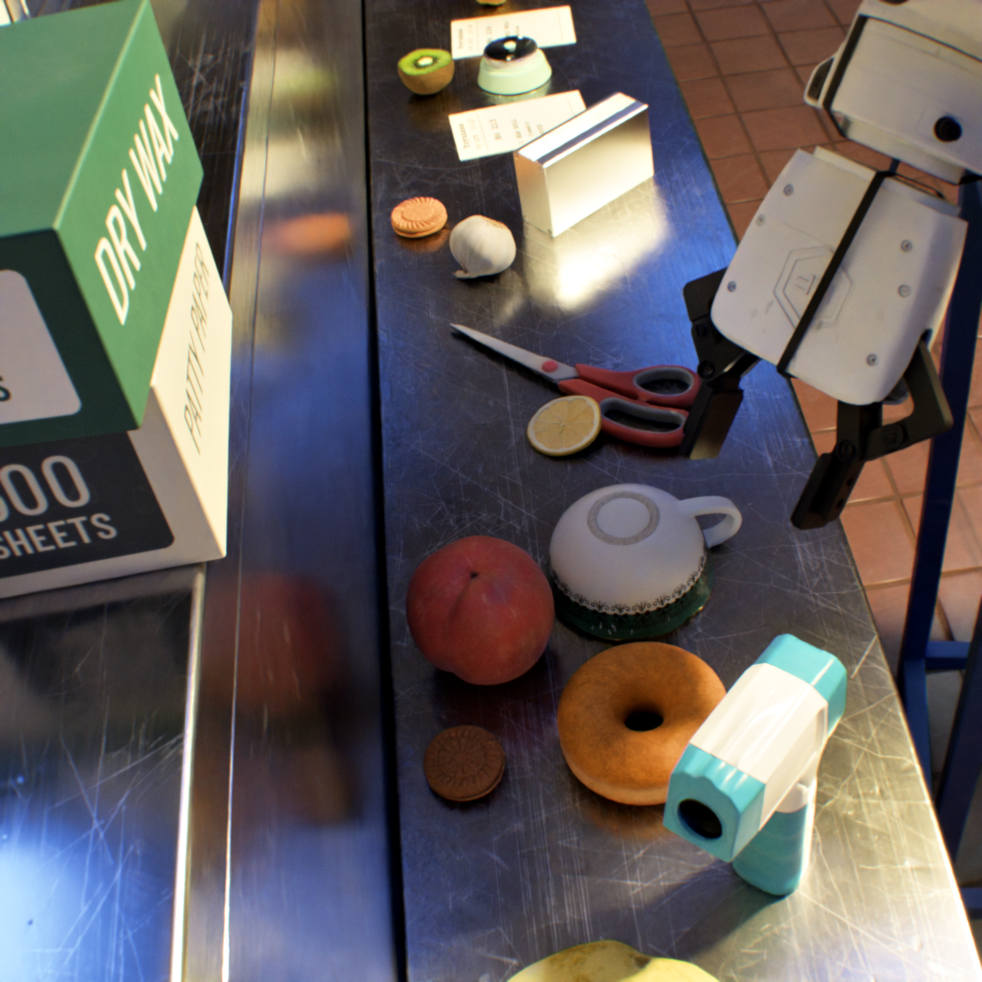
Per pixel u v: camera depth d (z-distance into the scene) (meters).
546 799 0.732
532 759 0.751
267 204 0.648
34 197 0.325
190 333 0.434
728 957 0.655
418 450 0.929
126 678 0.402
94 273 0.337
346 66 1.142
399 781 0.752
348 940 0.560
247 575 0.489
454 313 1.025
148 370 0.373
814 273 0.625
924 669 1.665
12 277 0.323
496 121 1.203
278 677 0.513
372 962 0.606
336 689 0.635
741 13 3.125
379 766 0.728
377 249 1.095
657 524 0.785
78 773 0.380
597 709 0.720
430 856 0.717
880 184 0.590
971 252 1.221
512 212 1.104
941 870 0.668
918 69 0.570
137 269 0.371
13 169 0.336
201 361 0.444
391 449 0.934
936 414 0.613
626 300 1.008
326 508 0.690
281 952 0.443
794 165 0.632
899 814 0.694
